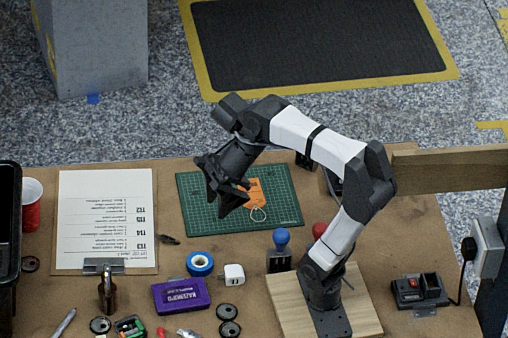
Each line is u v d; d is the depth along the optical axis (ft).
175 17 14.734
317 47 14.399
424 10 15.021
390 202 9.160
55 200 9.022
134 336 8.131
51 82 13.797
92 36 13.137
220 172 7.851
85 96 13.652
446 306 8.459
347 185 7.301
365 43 14.492
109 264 8.559
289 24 14.691
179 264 8.647
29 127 13.259
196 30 14.542
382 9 14.994
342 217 7.597
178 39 14.433
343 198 7.391
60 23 12.875
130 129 13.295
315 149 7.433
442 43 14.573
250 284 8.541
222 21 14.687
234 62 14.146
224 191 7.843
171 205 9.052
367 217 7.337
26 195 8.780
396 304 8.458
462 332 8.297
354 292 8.457
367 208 7.293
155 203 9.042
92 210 8.960
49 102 13.560
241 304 8.410
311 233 8.907
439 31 14.756
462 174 7.732
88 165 9.316
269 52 14.301
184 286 8.419
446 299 8.436
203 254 8.638
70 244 8.715
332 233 7.765
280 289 8.452
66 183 9.146
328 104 13.711
